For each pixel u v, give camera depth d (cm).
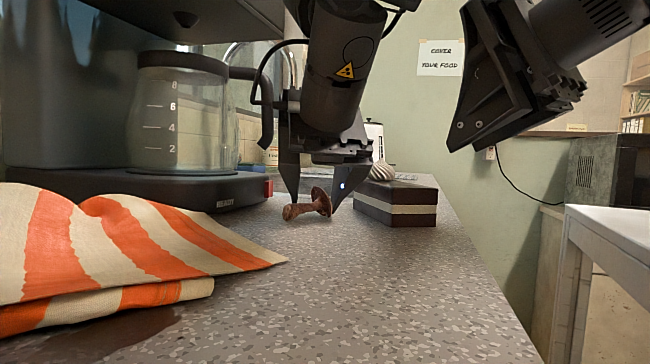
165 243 23.0
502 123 26.3
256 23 42.1
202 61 37.6
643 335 105.5
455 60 153.1
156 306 14.9
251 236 27.9
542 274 143.0
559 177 145.4
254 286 17.6
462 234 32.2
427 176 135.6
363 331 13.6
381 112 164.3
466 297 17.4
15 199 21.5
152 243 22.5
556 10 23.4
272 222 33.8
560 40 23.7
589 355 110.1
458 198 157.5
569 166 139.5
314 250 24.6
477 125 28.5
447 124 156.3
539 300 144.3
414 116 160.2
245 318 14.2
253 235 28.2
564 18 23.1
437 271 21.2
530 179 148.5
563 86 25.1
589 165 122.8
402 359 11.8
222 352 11.7
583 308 55.4
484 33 25.6
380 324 14.2
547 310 135.0
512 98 24.4
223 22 42.3
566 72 25.4
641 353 106.1
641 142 102.5
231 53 82.9
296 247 25.2
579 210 50.5
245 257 21.5
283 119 34.3
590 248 44.0
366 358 11.8
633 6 20.9
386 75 162.3
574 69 27.2
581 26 22.7
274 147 112.7
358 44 25.1
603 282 107.4
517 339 13.5
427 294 17.6
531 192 148.8
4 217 19.3
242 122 107.2
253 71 42.5
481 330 14.1
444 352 12.3
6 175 38.3
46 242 19.5
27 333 12.4
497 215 153.4
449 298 17.2
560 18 23.2
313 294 16.9
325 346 12.4
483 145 33.4
